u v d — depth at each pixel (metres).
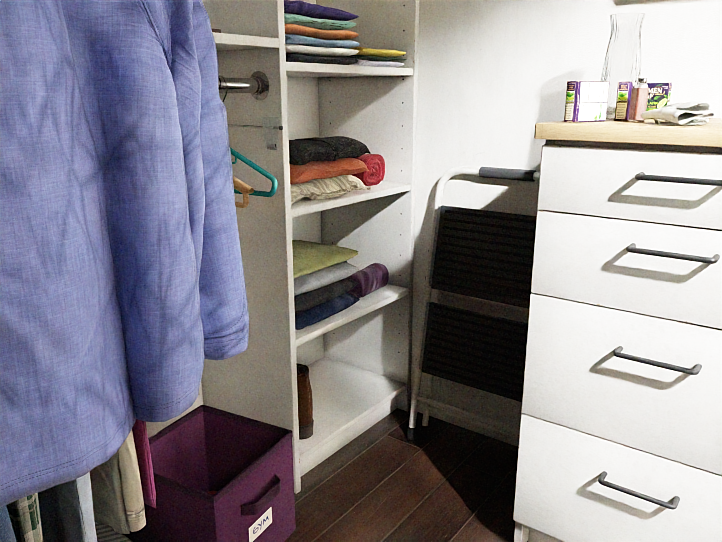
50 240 0.511
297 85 1.848
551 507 1.281
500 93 1.592
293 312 1.464
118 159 0.564
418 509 1.531
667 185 1.011
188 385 0.628
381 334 1.991
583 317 1.147
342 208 1.970
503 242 1.595
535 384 1.239
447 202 1.758
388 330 1.970
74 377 0.545
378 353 2.017
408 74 1.691
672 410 1.088
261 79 1.330
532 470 1.288
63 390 0.541
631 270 1.076
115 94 0.548
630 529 1.187
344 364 2.113
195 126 0.608
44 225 0.506
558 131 1.085
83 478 0.881
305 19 1.354
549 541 1.373
